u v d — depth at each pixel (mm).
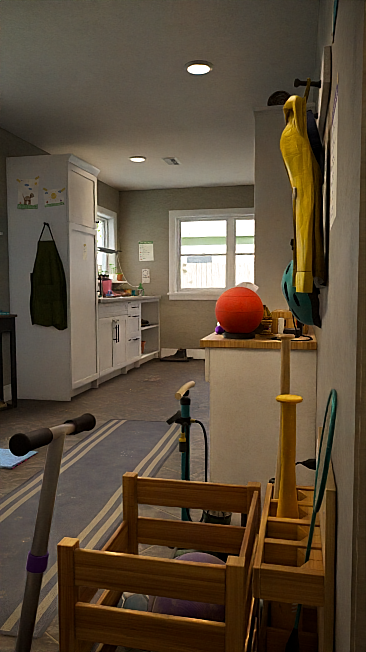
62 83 3589
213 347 2178
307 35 2915
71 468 2916
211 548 1409
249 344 2142
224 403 2187
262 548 1031
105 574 1032
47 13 2676
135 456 3121
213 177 6646
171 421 2043
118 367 5854
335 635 918
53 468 960
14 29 2840
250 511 1223
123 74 3440
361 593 662
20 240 4671
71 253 4616
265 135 2961
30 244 4652
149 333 7556
